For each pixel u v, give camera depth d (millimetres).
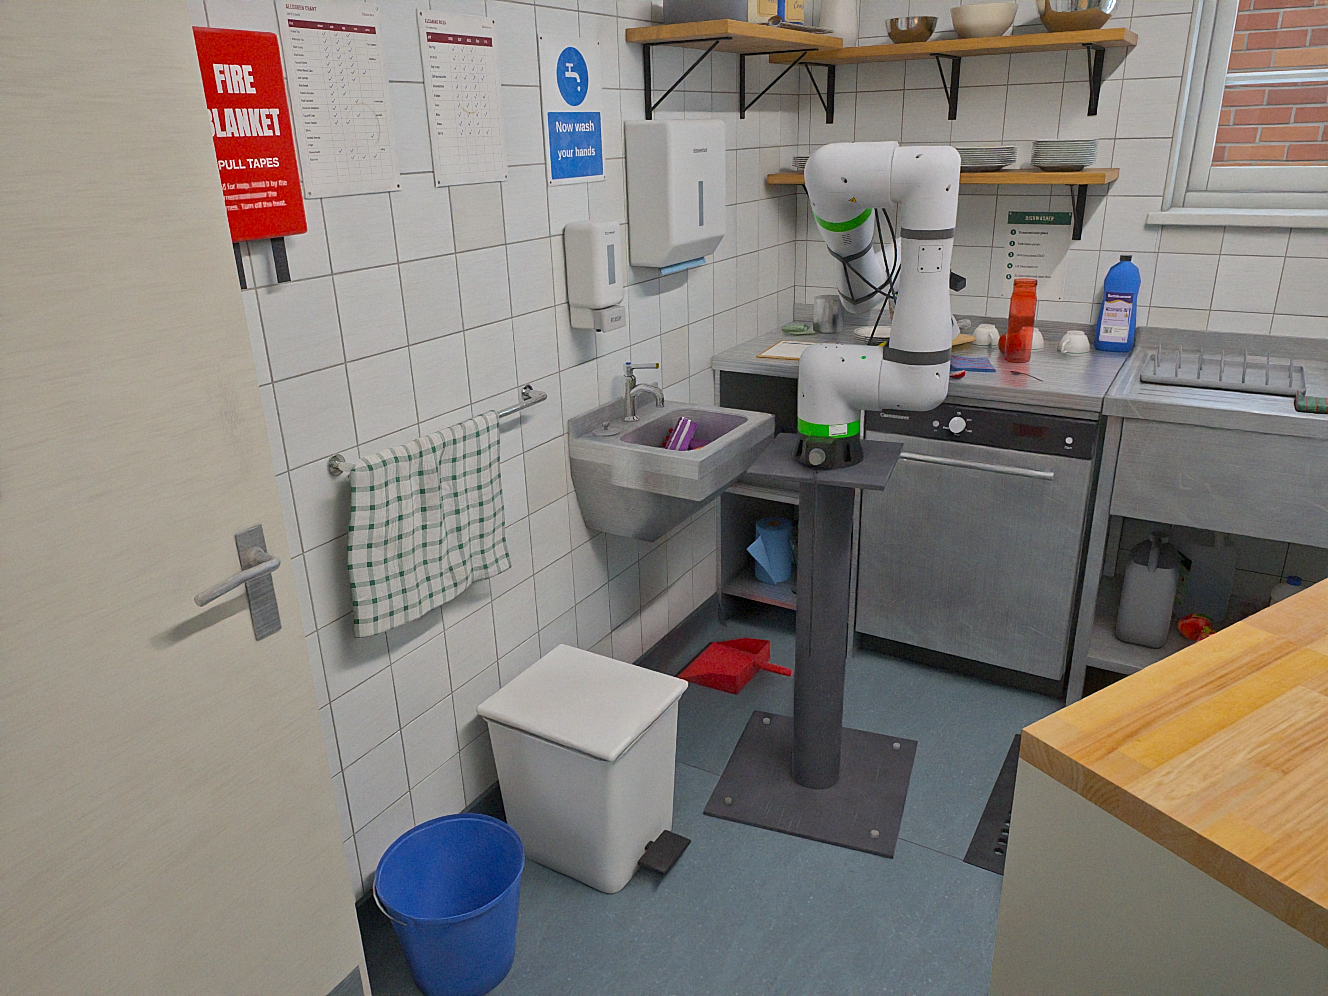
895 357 1928
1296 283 2545
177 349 1179
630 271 2391
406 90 1682
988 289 2961
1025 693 2750
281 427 1573
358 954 1641
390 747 1922
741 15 2181
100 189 1070
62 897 1167
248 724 1364
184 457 1211
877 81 2930
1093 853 1001
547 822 2086
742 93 2727
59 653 1115
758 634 3114
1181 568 2700
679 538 2856
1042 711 2664
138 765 1226
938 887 2064
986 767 2441
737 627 3161
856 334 2930
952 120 2857
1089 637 2538
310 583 1677
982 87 2784
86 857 1185
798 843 2203
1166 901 935
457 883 1988
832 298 3145
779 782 2390
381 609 1733
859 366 1955
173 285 1161
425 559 1809
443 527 1843
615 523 2334
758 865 2141
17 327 1020
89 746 1165
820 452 1988
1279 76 2554
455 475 1847
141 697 1214
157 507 1191
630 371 2352
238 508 1291
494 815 2258
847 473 2005
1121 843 967
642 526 2289
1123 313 2694
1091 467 2402
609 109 2205
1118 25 2564
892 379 1936
